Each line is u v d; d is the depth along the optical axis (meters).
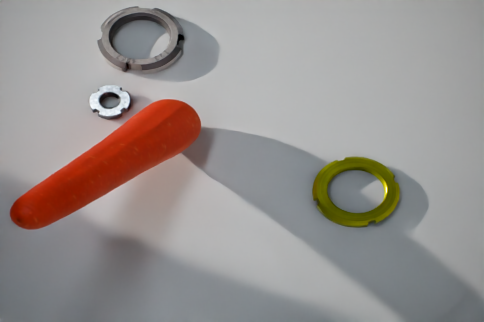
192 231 0.774
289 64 0.824
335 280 0.761
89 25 0.834
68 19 0.836
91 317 0.750
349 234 0.774
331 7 0.843
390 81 0.819
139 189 0.785
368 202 0.783
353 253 0.769
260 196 0.784
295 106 0.811
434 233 0.775
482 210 0.782
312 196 0.784
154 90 0.814
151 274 0.761
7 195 0.782
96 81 0.817
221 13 0.840
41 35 0.831
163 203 0.781
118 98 0.807
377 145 0.800
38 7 0.840
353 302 0.756
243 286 0.759
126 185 0.786
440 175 0.792
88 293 0.756
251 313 0.752
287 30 0.835
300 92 0.815
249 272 0.763
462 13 0.842
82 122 0.804
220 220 0.777
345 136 0.802
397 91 0.816
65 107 0.808
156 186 0.786
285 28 0.835
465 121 0.808
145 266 0.764
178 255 0.767
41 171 0.789
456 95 0.816
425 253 0.769
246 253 0.768
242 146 0.798
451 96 0.815
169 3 0.842
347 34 0.834
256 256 0.767
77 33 0.832
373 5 0.844
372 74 0.821
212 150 0.797
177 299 0.755
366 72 0.822
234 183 0.787
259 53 0.827
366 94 0.815
